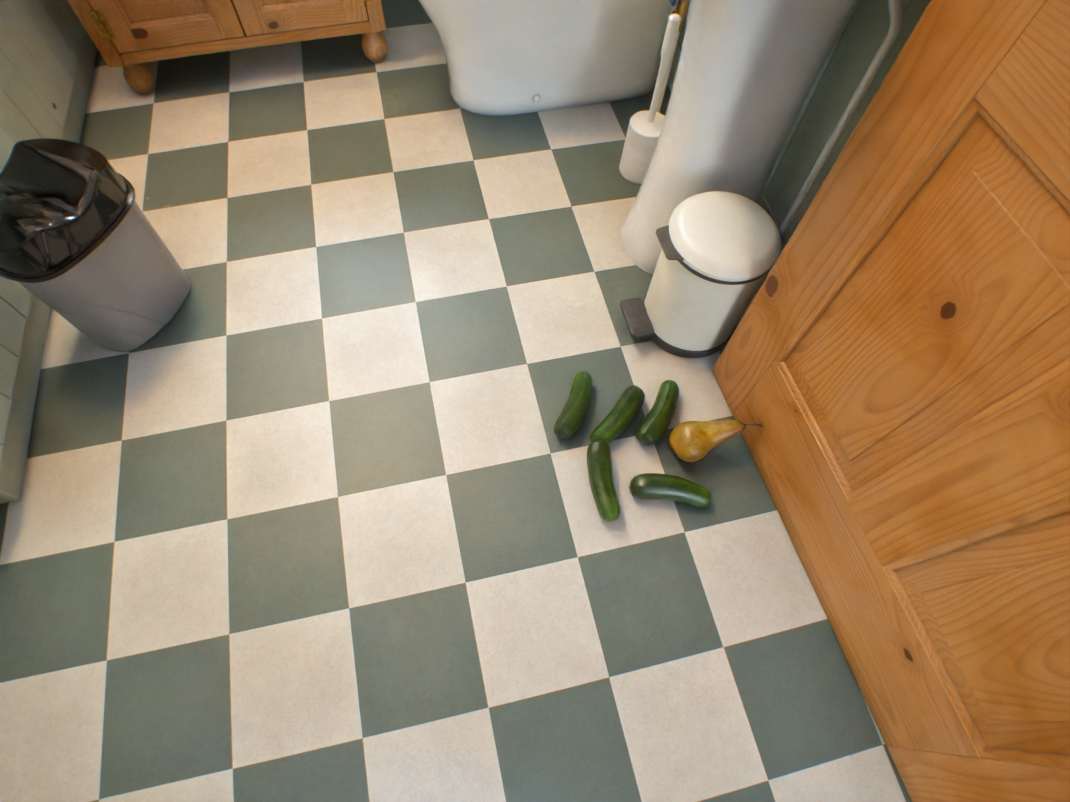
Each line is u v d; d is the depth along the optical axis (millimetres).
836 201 755
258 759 898
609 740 923
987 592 666
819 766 911
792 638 997
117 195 1020
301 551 1043
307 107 1562
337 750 907
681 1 1255
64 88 1419
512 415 1171
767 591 1031
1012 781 684
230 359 1212
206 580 1016
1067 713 597
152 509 1069
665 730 931
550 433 1156
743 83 930
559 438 1152
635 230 1319
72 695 929
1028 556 607
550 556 1050
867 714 946
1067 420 531
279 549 1043
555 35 1369
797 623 1008
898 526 784
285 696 939
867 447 812
